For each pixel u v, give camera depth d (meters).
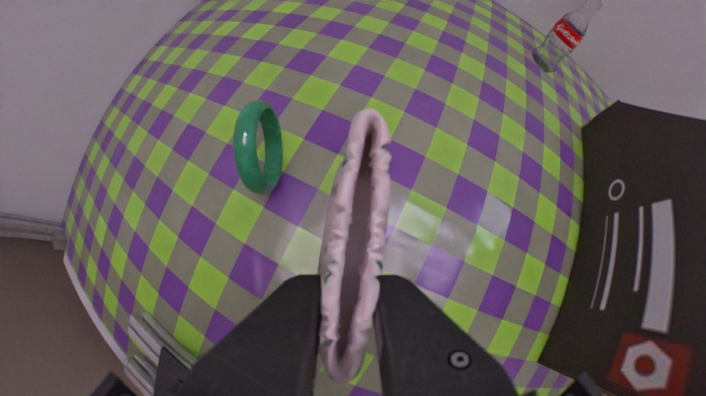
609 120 0.148
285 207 0.189
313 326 0.072
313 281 0.092
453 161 0.201
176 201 0.189
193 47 0.243
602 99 0.253
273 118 0.172
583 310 0.124
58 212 0.164
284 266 0.179
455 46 0.240
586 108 0.236
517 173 0.200
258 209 0.189
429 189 0.194
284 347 0.056
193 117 0.211
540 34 0.280
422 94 0.218
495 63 0.237
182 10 0.260
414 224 0.187
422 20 0.252
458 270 0.179
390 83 0.220
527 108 0.221
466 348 0.053
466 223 0.188
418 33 0.243
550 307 0.166
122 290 0.163
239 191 0.192
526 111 0.220
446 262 0.180
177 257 0.177
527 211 0.191
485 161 0.202
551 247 0.182
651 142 0.075
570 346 0.116
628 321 0.062
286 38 0.238
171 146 0.203
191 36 0.252
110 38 0.153
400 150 0.202
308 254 0.181
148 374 0.128
